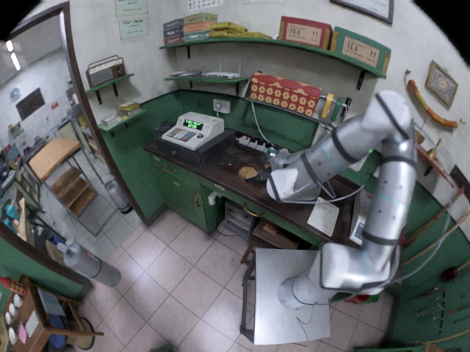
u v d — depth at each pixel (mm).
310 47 383
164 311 1198
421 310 629
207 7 473
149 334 1064
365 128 253
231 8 450
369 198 695
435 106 227
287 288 593
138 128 1032
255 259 783
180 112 1278
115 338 987
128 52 591
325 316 573
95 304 1140
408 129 181
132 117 769
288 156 597
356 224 648
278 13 392
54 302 656
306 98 616
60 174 2325
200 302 1266
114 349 922
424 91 234
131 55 622
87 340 862
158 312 1188
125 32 463
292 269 715
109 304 1167
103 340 949
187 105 1210
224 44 675
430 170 430
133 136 1034
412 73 226
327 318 566
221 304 1262
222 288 1344
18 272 480
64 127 2146
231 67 789
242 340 1082
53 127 2085
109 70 528
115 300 1200
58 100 1859
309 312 592
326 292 357
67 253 752
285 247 979
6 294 342
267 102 722
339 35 275
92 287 1234
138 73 755
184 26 524
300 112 686
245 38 476
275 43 459
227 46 680
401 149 228
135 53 631
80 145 1053
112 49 497
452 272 399
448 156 292
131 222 1710
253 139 1039
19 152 1532
